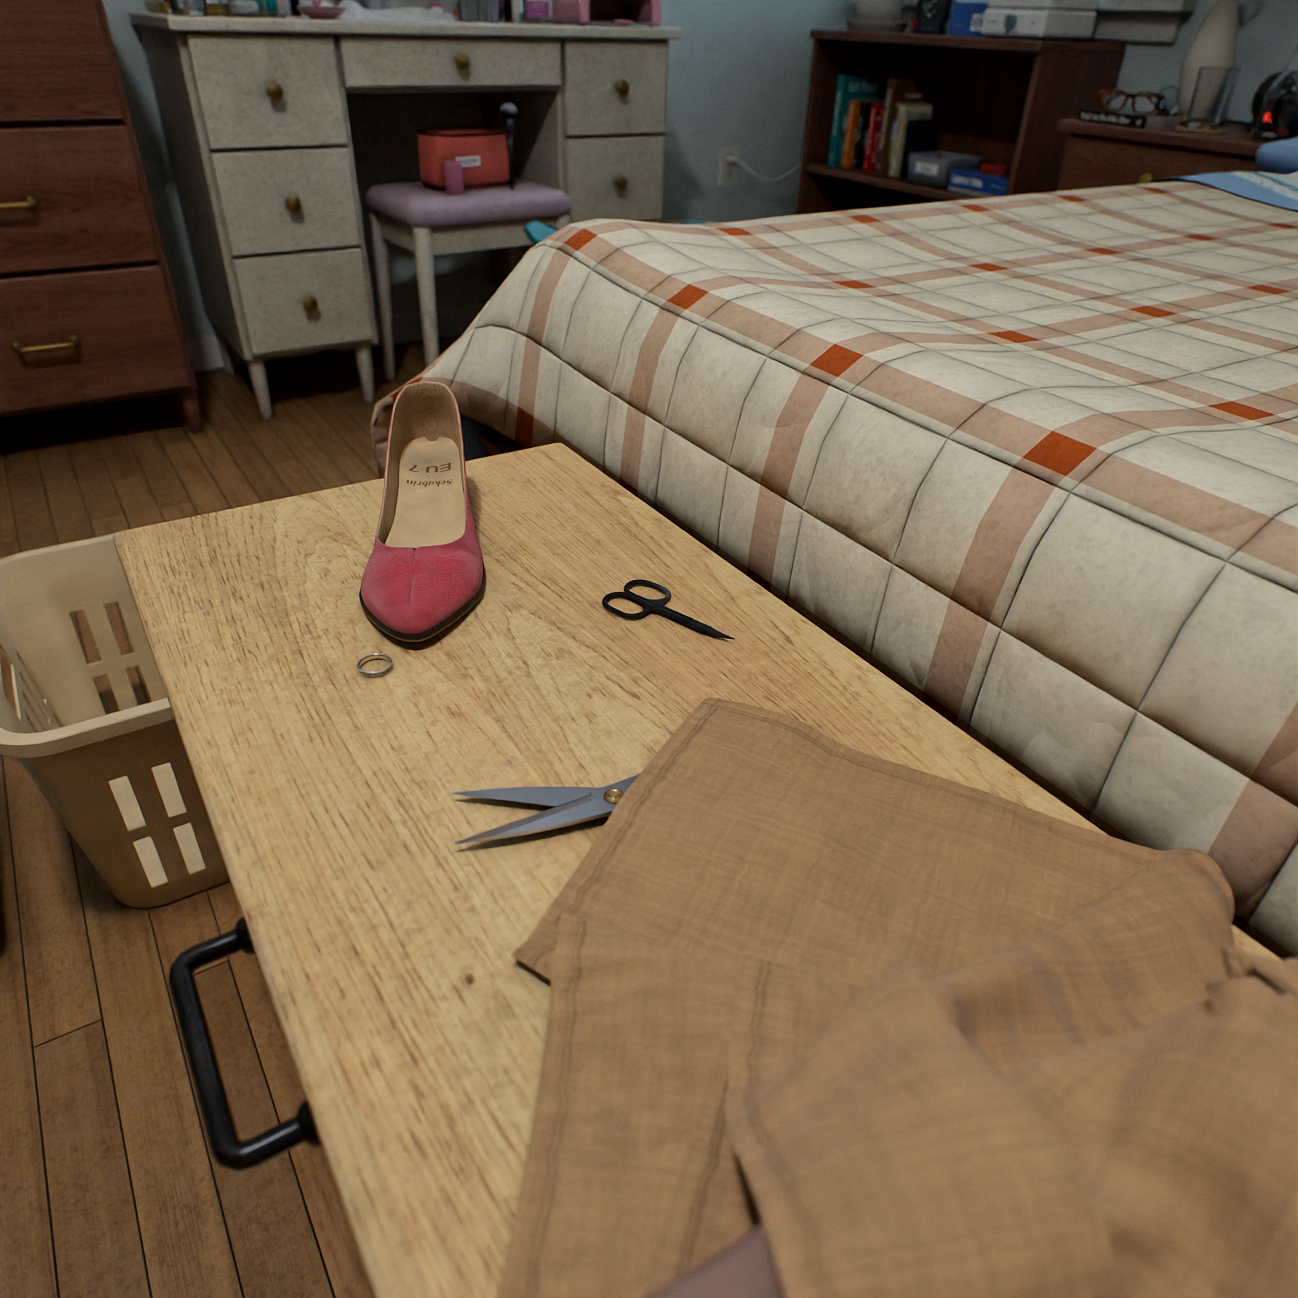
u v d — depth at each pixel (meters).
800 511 0.681
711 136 2.847
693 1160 0.328
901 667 0.631
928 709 0.554
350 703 0.543
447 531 0.686
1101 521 0.506
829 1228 0.232
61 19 1.589
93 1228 0.733
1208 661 0.460
